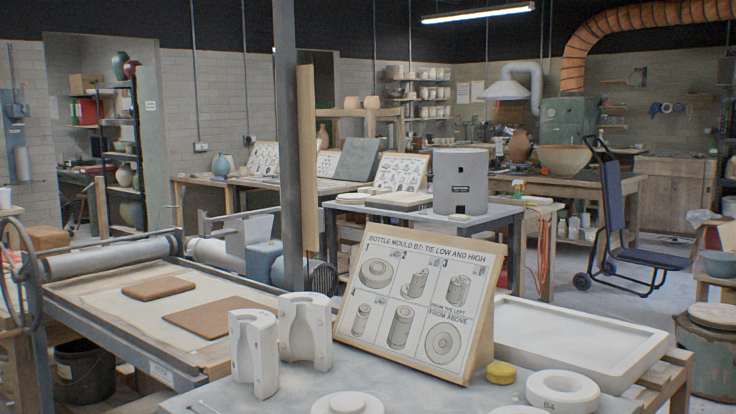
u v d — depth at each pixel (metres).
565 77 7.387
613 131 7.455
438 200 3.762
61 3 4.929
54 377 2.970
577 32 7.229
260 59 6.399
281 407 1.316
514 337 1.662
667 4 6.536
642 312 4.293
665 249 6.051
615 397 1.333
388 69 7.666
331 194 4.458
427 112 8.247
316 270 2.290
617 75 7.333
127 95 7.283
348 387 1.403
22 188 4.858
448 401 1.329
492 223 3.810
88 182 6.985
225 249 2.698
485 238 6.675
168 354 1.555
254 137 6.392
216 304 1.938
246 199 6.451
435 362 1.454
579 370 1.437
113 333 1.774
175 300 2.020
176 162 5.816
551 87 7.927
